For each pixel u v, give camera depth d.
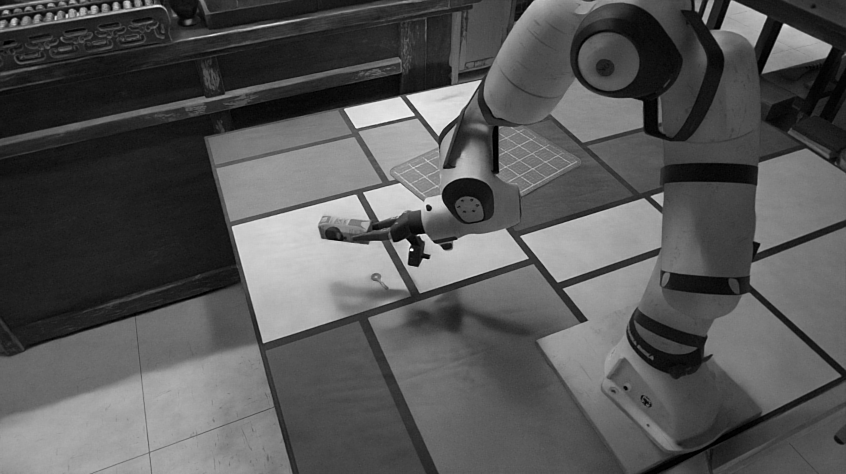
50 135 1.520
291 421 0.974
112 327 2.028
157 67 1.551
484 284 1.206
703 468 0.913
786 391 1.013
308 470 0.911
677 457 0.924
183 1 1.500
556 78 0.731
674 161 0.703
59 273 1.833
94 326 2.031
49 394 1.826
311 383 1.030
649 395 0.931
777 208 1.388
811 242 1.299
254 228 1.337
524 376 1.040
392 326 1.125
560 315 1.144
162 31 1.464
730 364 1.056
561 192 1.435
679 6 0.637
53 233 1.735
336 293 1.188
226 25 1.548
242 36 1.552
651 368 0.918
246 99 1.689
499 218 1.013
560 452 0.932
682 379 0.904
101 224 1.784
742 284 0.705
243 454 1.681
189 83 1.616
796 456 1.668
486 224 1.024
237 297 2.133
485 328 1.121
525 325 1.126
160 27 1.450
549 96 0.757
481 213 0.977
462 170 0.947
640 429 0.947
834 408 1.005
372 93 1.889
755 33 3.887
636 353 0.937
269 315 1.145
